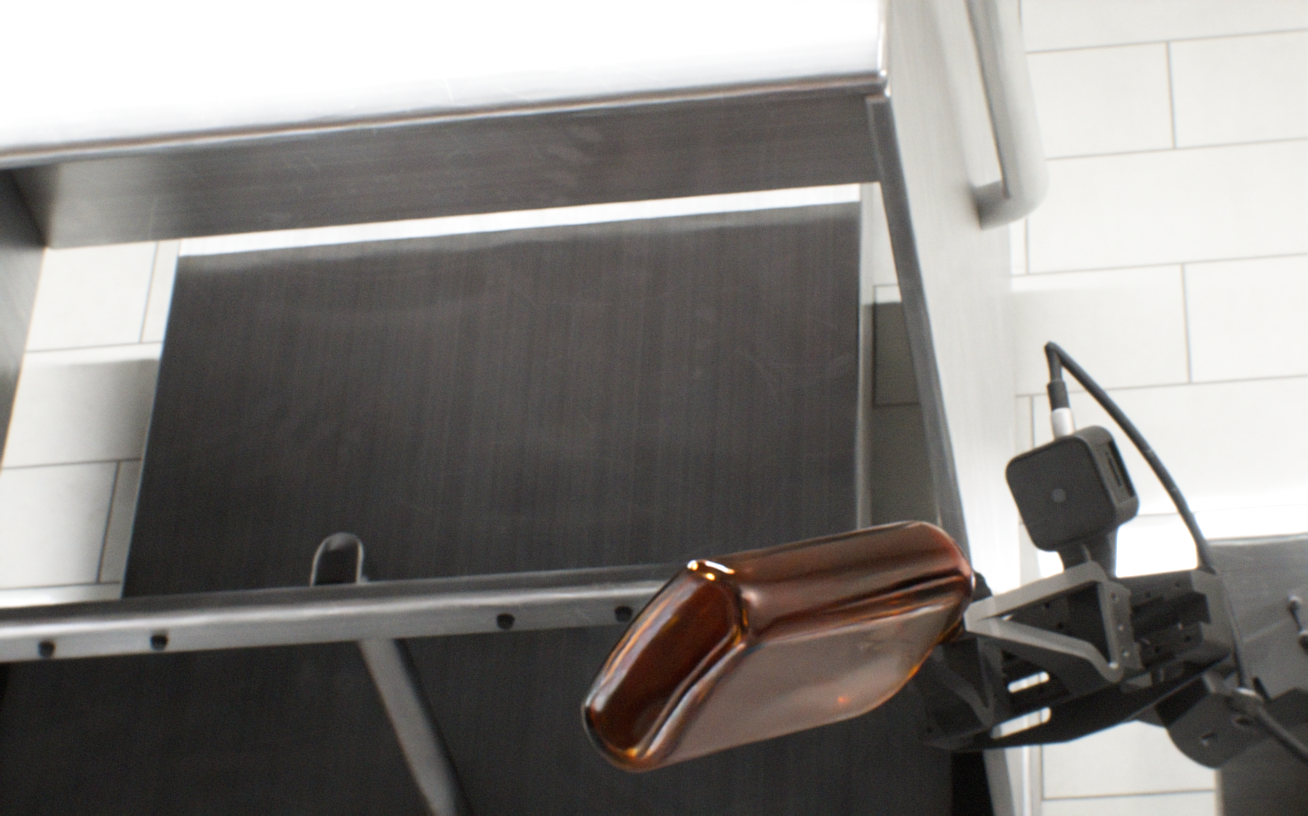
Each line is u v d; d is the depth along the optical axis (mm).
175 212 2290
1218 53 2364
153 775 2050
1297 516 1749
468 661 2062
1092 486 1548
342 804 2014
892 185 1470
